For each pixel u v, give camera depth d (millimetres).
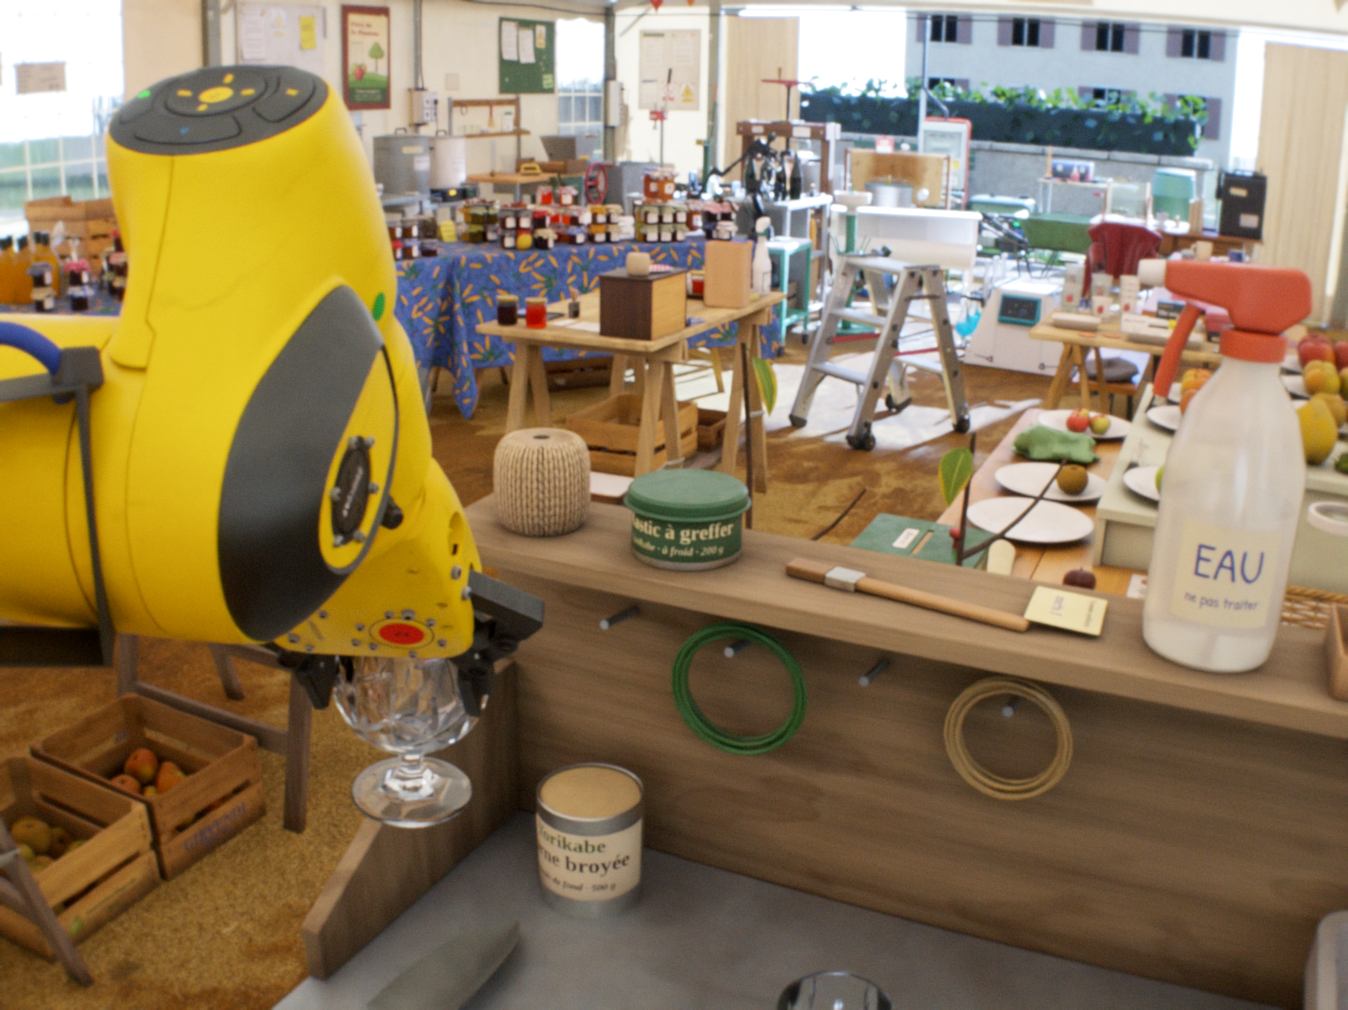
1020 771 937
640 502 912
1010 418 5851
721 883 1073
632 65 10937
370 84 8101
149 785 2630
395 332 440
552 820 1001
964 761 920
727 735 1018
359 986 927
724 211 5917
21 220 5825
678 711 1066
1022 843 954
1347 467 1735
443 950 955
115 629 346
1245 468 710
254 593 329
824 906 1041
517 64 9650
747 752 1003
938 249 8049
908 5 9639
